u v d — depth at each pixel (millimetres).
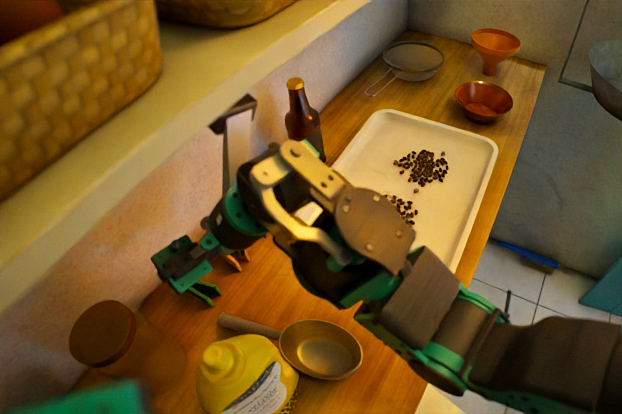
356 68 898
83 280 412
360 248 263
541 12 874
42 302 368
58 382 414
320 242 269
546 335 245
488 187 673
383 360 476
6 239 133
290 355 458
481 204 648
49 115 148
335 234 290
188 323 501
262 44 234
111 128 180
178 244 331
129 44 171
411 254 331
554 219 1372
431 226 613
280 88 658
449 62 957
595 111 993
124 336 347
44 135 150
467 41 1033
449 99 847
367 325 307
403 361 476
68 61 145
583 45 881
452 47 1012
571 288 1464
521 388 229
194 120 198
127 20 163
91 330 349
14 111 133
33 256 136
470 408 1177
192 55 228
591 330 223
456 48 1009
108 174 159
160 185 485
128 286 485
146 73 191
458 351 294
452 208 638
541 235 1469
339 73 832
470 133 736
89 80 160
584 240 1371
